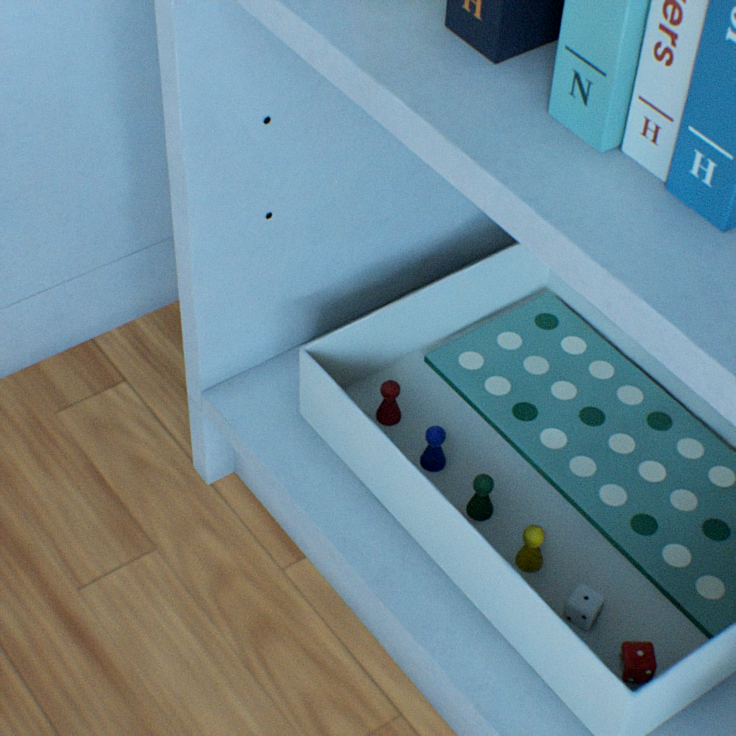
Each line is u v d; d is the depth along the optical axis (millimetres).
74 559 864
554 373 850
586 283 489
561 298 902
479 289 866
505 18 544
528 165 515
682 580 749
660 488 792
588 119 519
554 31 567
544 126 532
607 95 504
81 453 922
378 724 794
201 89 698
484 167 514
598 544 771
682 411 833
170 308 1018
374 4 586
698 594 743
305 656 822
